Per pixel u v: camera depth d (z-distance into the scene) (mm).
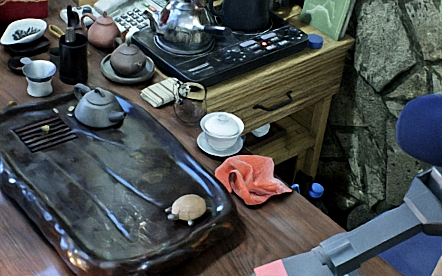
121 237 1576
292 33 2316
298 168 2730
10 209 1671
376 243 1107
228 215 1637
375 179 2604
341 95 2589
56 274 1545
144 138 1826
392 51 2360
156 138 1829
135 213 1633
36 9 2257
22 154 1742
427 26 2246
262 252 1645
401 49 2335
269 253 1644
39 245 1600
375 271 1632
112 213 1626
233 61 2187
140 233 1590
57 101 1891
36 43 2136
